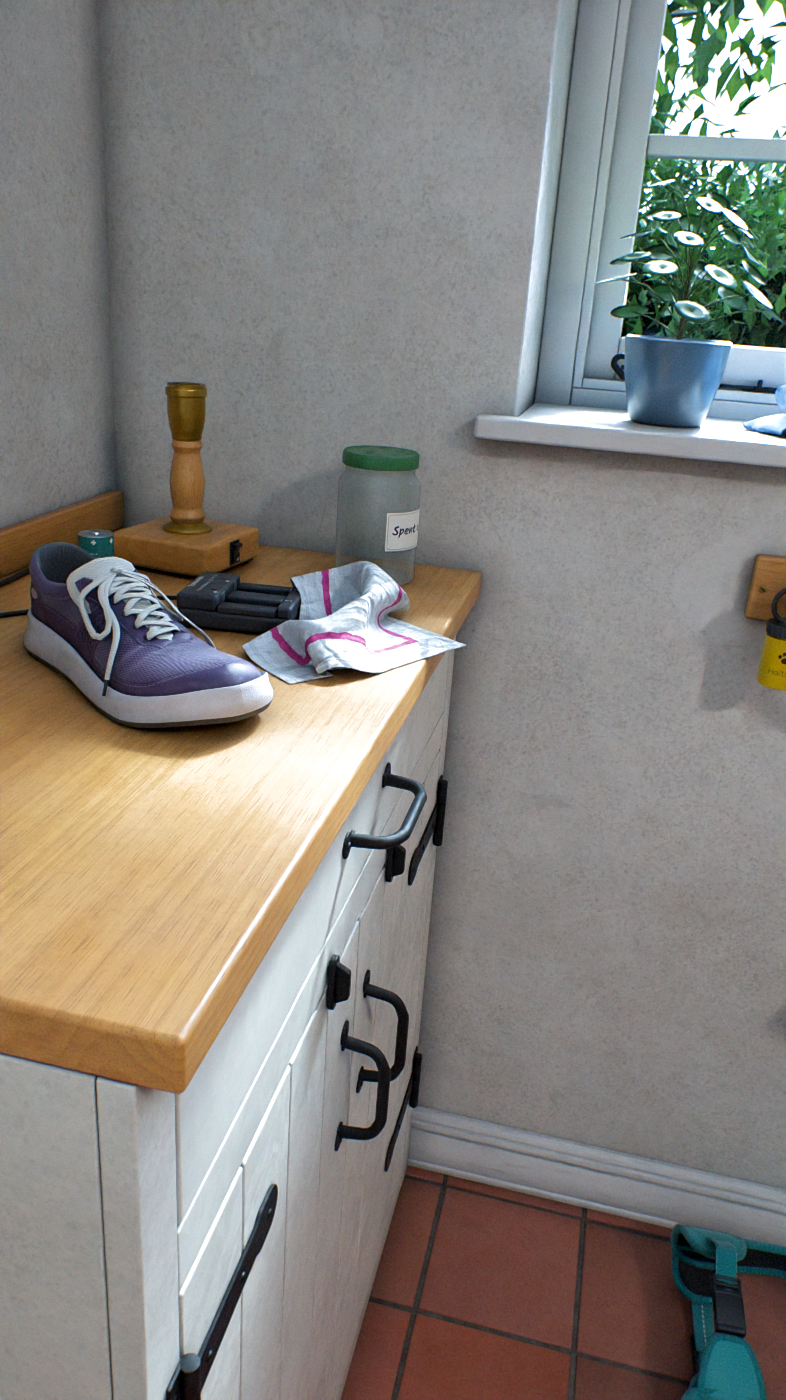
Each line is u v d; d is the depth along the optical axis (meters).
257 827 0.581
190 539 1.048
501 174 1.024
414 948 1.219
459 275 1.066
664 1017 1.318
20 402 1.023
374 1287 1.300
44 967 0.452
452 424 1.120
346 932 0.815
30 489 1.062
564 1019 1.355
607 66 1.133
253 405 1.165
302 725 0.720
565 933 1.310
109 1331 0.491
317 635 0.819
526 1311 1.283
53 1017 0.426
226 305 1.133
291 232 1.090
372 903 0.906
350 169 1.055
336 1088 0.866
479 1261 1.345
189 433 1.038
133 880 0.522
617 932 1.291
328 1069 0.821
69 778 0.622
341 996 0.772
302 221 1.083
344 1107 0.915
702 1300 1.282
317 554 1.182
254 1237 0.653
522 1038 1.382
